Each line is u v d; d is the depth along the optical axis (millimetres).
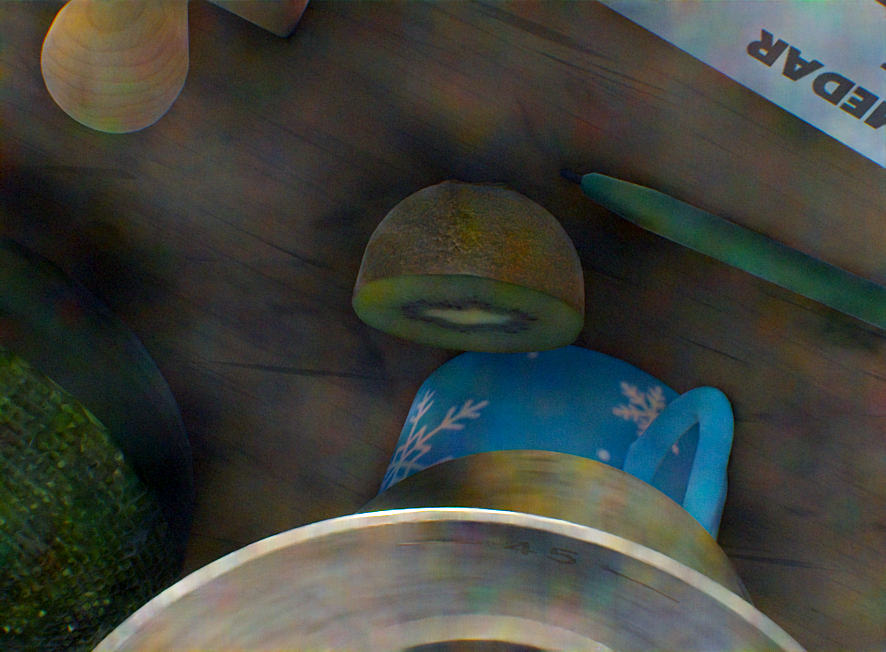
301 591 118
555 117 495
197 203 553
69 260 586
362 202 535
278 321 580
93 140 546
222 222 556
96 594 541
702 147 489
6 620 530
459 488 183
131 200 560
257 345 590
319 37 497
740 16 449
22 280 545
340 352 582
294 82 510
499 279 481
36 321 538
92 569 537
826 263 501
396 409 594
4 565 521
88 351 545
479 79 492
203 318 588
